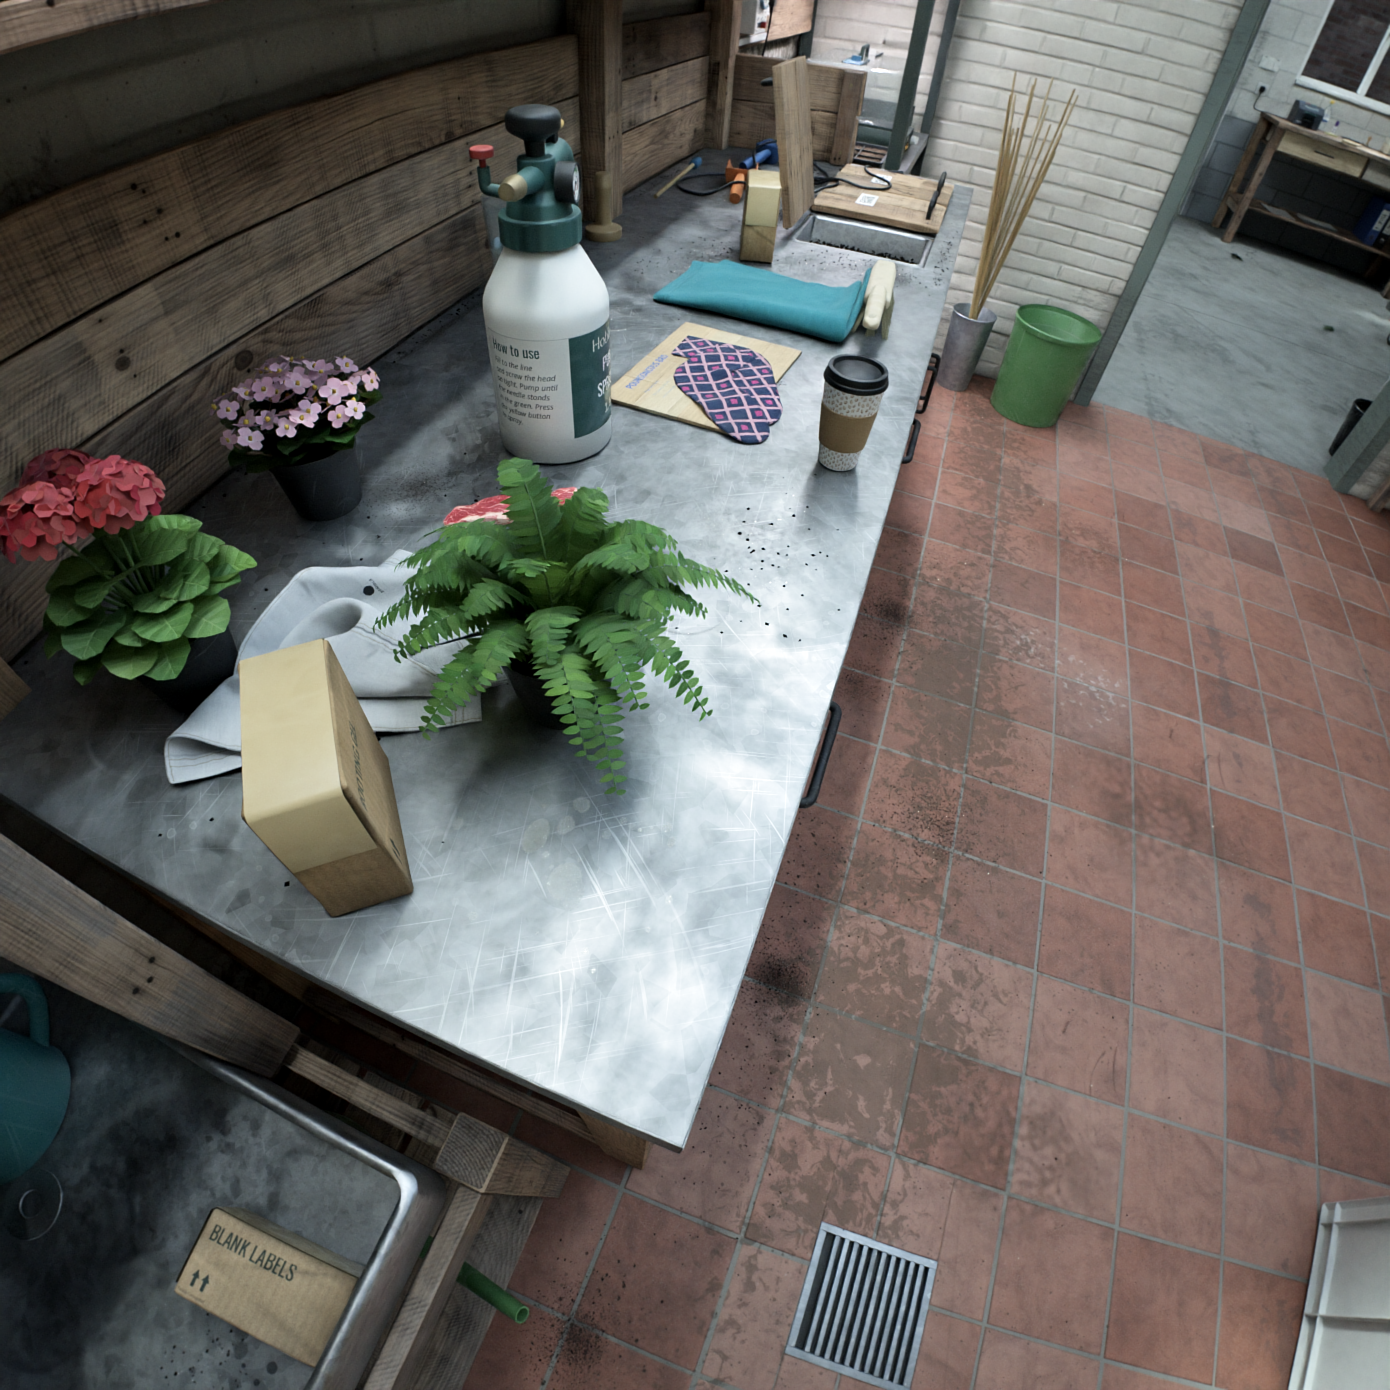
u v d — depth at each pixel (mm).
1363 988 1274
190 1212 508
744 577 624
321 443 604
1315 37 3759
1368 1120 1112
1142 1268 991
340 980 402
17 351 461
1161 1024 1241
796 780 499
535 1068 379
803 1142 1121
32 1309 448
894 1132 1132
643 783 493
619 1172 1087
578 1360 922
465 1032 389
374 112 691
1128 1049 1215
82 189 456
